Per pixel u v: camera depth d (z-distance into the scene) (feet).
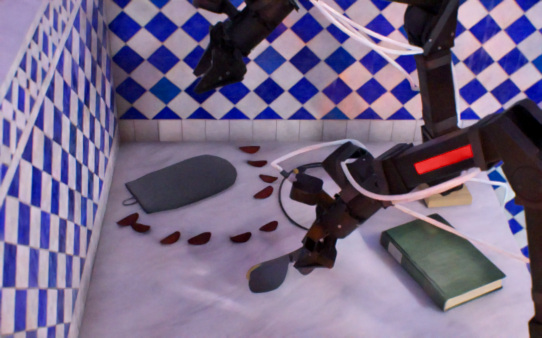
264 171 5.193
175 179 5.033
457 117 4.588
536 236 3.272
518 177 3.140
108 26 4.911
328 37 5.019
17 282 2.894
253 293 4.269
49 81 3.389
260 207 4.881
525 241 6.173
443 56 4.284
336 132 5.468
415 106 5.367
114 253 4.499
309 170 5.216
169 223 4.730
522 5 4.940
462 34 5.047
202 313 4.138
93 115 4.447
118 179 5.076
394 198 3.448
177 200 4.867
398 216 4.846
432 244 4.490
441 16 4.052
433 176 3.528
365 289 4.318
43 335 3.269
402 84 5.256
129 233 4.645
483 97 5.343
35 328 3.160
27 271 3.024
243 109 5.322
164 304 4.183
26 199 3.018
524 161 3.086
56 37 3.523
